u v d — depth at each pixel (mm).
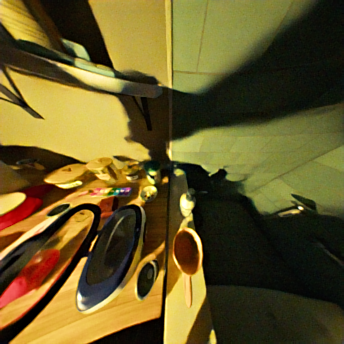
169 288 300
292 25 277
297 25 279
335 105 418
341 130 497
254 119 415
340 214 570
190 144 487
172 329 268
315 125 466
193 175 701
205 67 295
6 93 353
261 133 467
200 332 269
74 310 264
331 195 583
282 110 403
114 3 246
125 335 721
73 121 401
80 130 427
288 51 301
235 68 304
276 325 555
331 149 577
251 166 652
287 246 758
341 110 433
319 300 633
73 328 253
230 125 424
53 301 275
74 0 248
